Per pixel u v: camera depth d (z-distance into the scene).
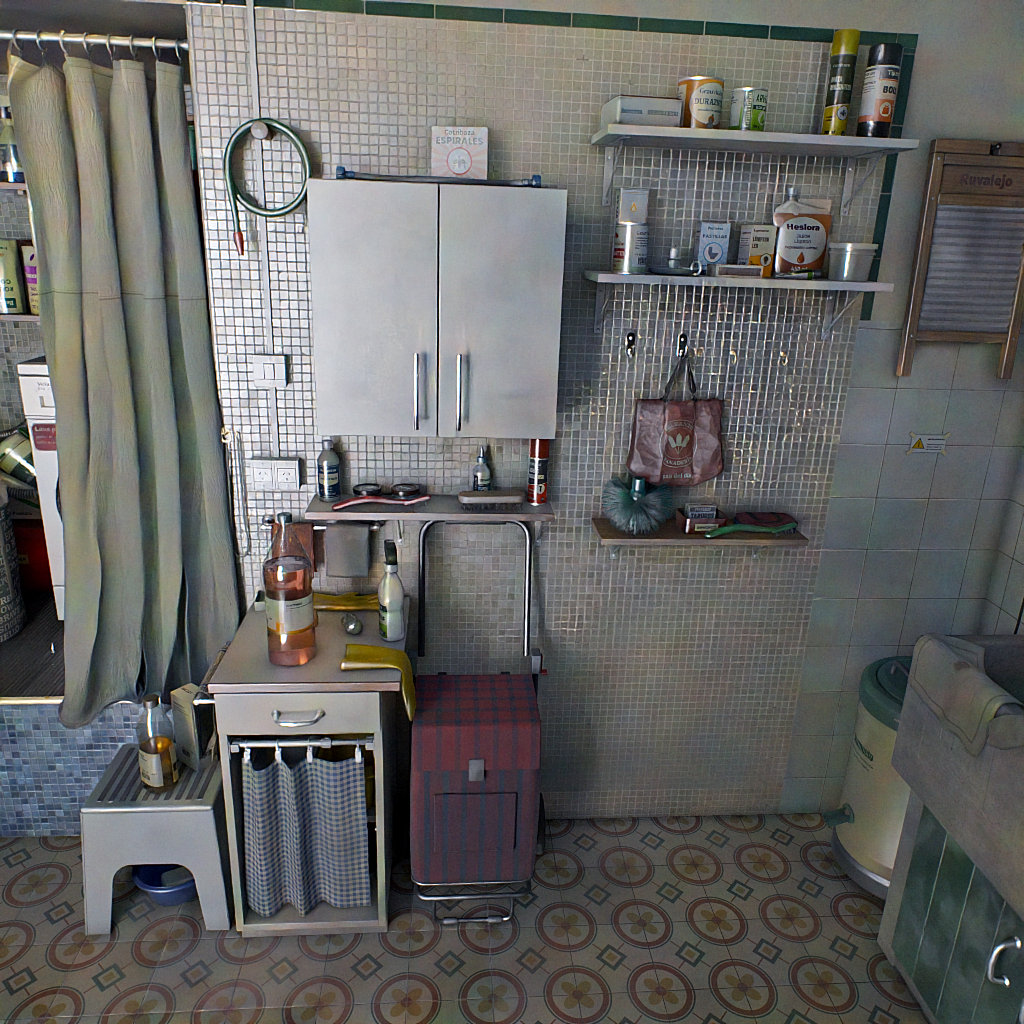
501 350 1.772
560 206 1.689
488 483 2.059
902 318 2.061
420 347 1.757
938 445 2.176
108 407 1.985
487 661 2.274
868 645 2.357
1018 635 1.801
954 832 1.651
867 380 2.105
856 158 1.923
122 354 1.894
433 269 1.708
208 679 1.842
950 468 2.202
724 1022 1.834
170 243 1.906
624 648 2.296
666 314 2.010
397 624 1.926
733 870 2.285
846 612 2.317
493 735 1.896
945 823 1.681
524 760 1.919
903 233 1.994
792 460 2.158
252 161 1.829
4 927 2.012
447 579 2.186
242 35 1.750
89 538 2.061
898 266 2.019
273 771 1.829
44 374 2.306
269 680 1.752
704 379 2.070
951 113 1.915
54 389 1.977
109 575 2.104
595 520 2.143
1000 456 2.202
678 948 2.023
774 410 2.110
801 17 1.826
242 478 2.055
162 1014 1.804
